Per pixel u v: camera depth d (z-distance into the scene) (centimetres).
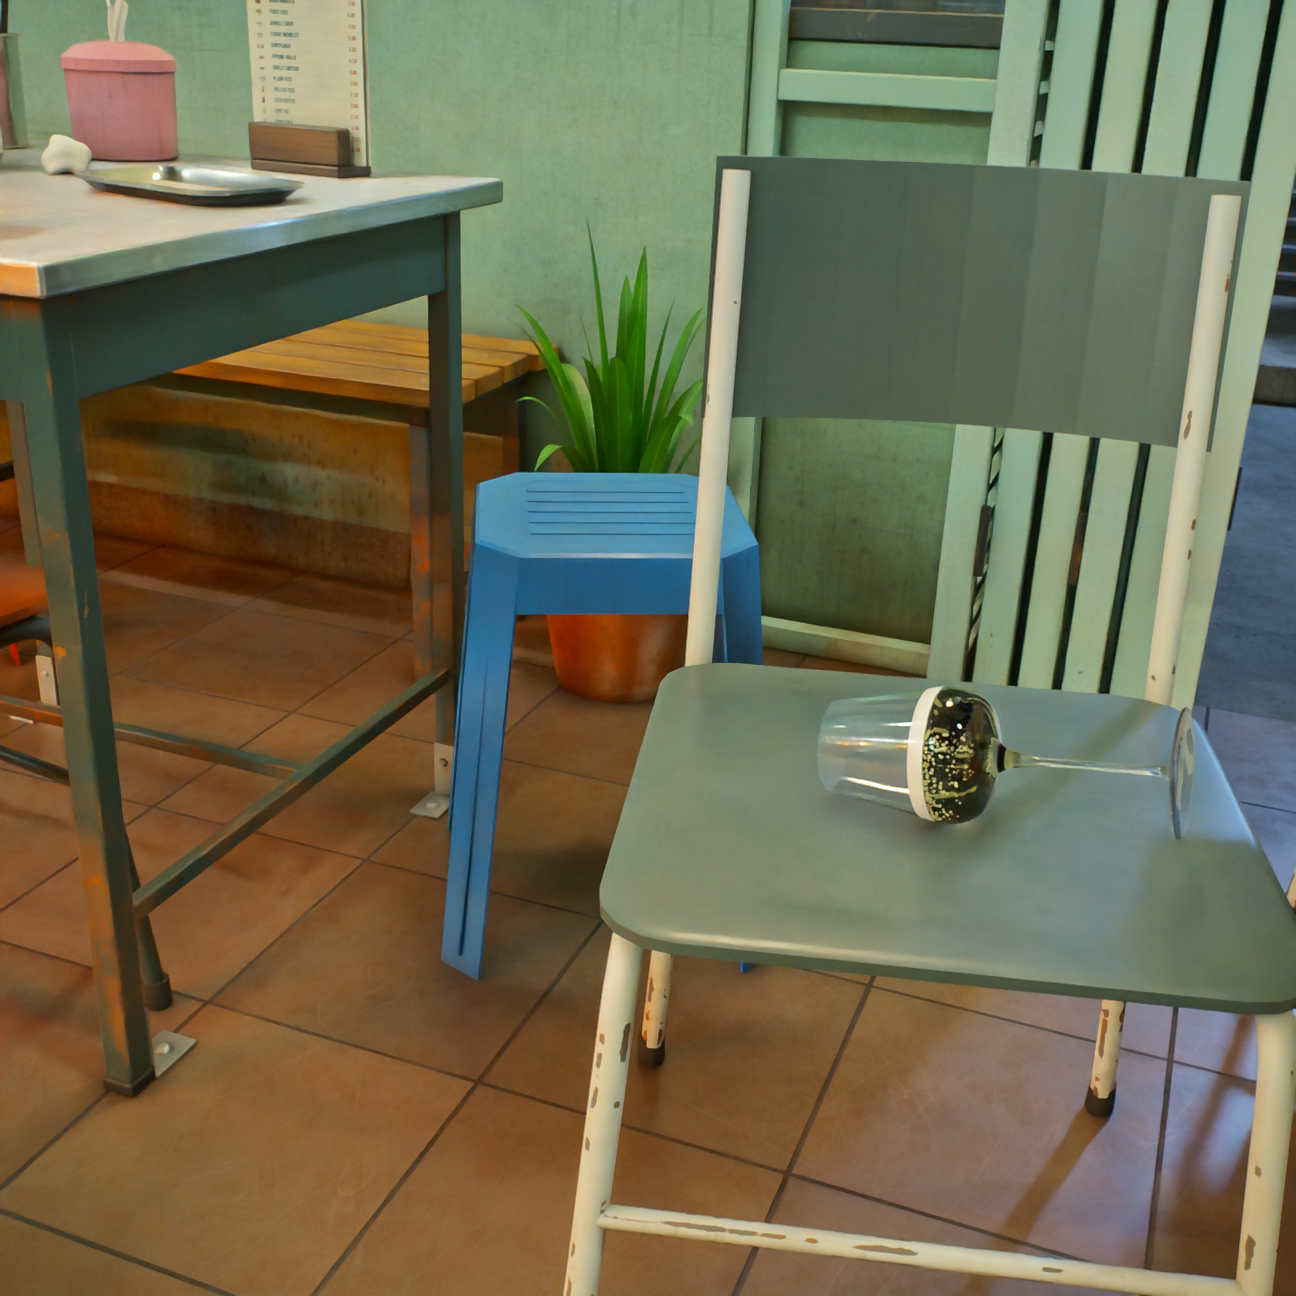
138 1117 134.3
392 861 175.9
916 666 231.6
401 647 234.4
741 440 229.0
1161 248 110.0
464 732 150.3
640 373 204.6
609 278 225.5
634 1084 141.0
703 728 109.1
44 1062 140.6
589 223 223.7
